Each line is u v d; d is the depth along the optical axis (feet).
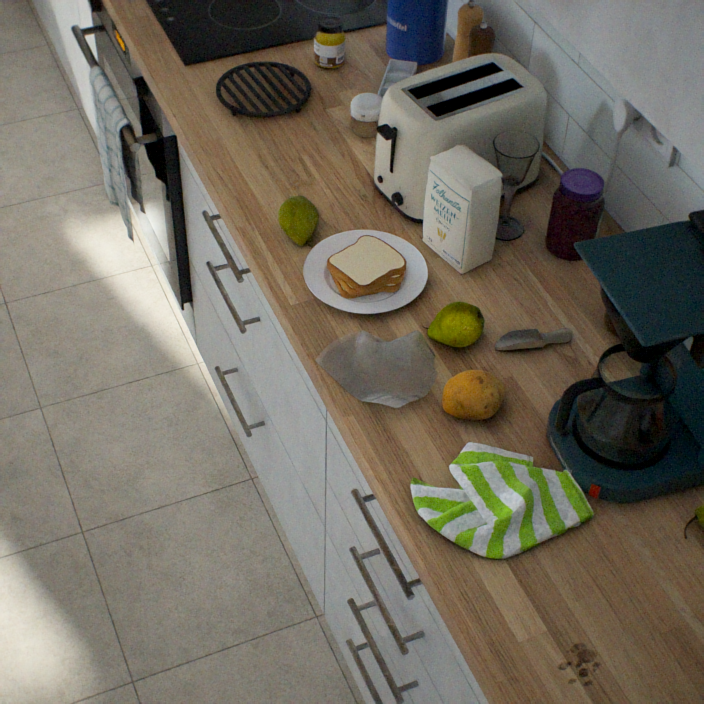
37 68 13.194
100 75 8.836
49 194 11.695
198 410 9.819
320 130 7.416
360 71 7.876
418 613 5.958
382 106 6.636
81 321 10.499
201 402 9.879
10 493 9.197
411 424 5.785
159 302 10.685
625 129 6.400
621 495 5.416
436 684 5.998
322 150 7.276
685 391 5.556
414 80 6.693
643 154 6.471
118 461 9.435
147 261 11.056
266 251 6.629
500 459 5.574
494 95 6.745
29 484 9.260
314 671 8.213
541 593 5.145
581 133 7.001
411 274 6.453
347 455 6.382
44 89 12.920
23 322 10.474
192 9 8.325
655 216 6.523
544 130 6.876
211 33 8.118
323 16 7.781
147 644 8.328
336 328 6.226
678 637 5.011
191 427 9.692
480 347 6.154
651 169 6.439
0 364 10.124
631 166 6.610
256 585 8.677
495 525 5.235
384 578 6.357
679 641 4.998
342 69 7.887
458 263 6.490
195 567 8.772
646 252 5.049
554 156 7.285
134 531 8.980
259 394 7.957
